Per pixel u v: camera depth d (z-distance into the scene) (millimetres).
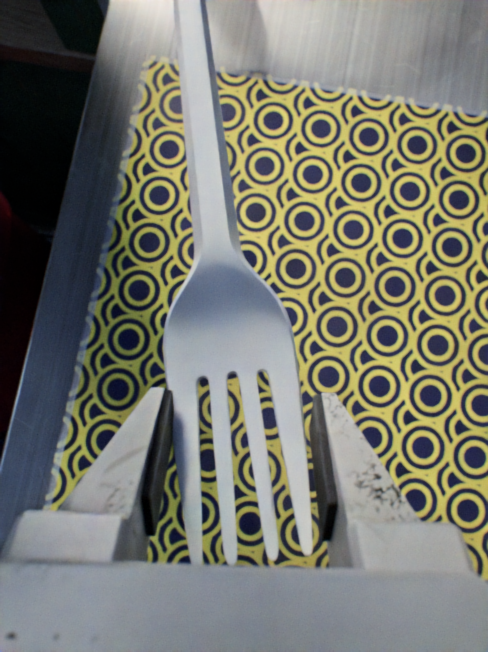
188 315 135
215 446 125
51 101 657
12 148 848
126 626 59
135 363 325
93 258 338
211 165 136
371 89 349
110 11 358
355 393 321
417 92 348
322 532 106
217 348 135
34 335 332
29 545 82
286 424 127
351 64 351
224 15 356
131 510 92
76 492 95
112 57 354
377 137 340
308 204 335
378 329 325
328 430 115
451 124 341
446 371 322
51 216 1223
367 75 350
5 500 320
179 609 60
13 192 1093
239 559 310
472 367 322
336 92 344
